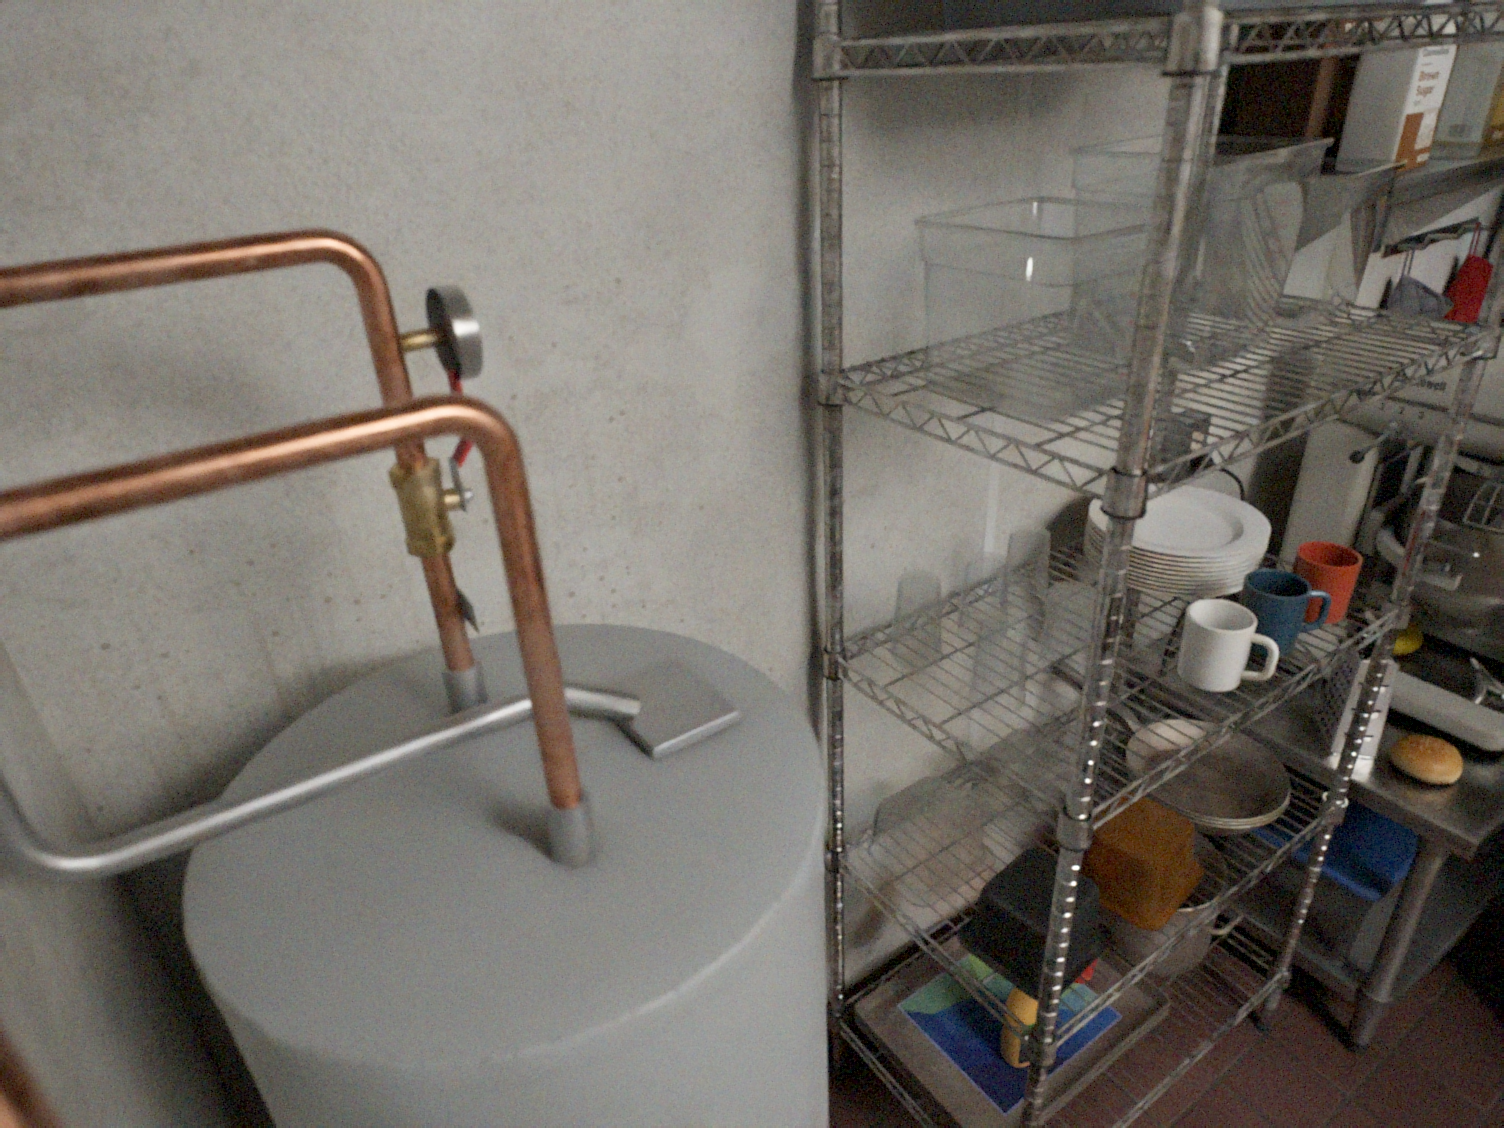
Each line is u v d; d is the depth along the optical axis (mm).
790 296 1137
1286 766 1964
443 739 662
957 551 1503
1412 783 1580
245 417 847
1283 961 1760
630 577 1156
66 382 763
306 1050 538
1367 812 1845
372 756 639
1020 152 1262
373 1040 537
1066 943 1138
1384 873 1712
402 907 615
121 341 774
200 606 885
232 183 777
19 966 538
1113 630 926
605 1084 564
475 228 900
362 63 798
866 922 1756
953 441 1020
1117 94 1328
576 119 916
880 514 1369
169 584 862
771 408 1183
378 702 818
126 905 909
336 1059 533
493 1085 536
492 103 868
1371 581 1921
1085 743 994
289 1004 559
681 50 950
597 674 838
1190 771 1633
